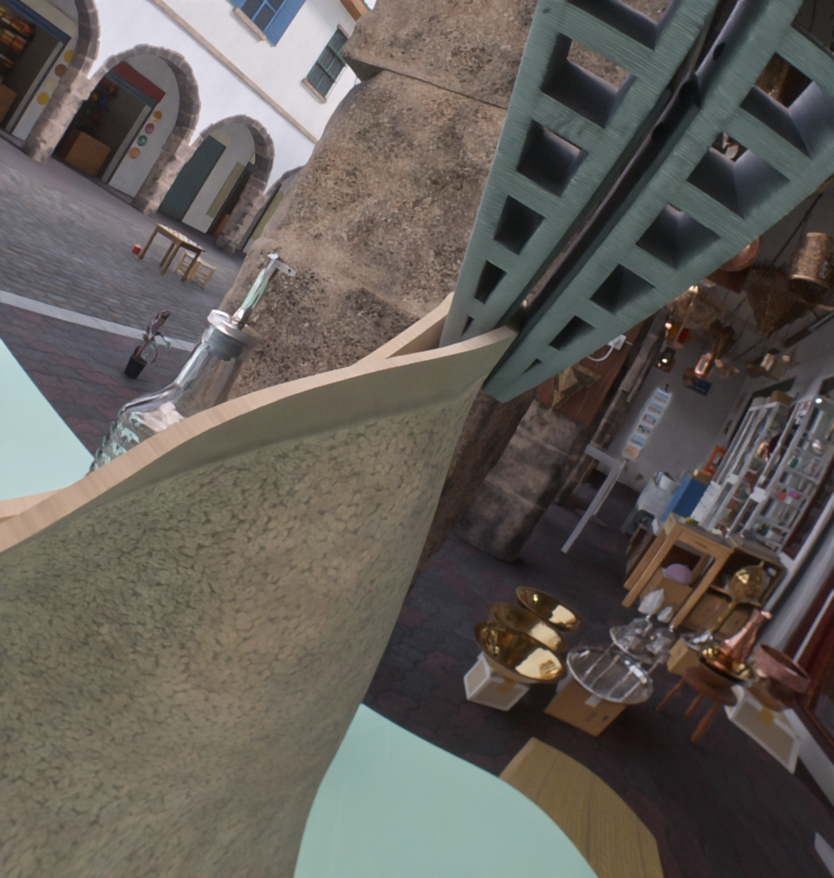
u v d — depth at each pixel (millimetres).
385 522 79
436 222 854
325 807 236
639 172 69
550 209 73
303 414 69
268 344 885
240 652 69
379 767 296
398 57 964
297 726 78
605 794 1099
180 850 66
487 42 904
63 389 2421
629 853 986
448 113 899
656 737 1457
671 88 60
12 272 3490
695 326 4734
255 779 75
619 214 69
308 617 73
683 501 6320
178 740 63
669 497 7068
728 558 3077
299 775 86
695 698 1692
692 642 2229
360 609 80
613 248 71
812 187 55
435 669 1693
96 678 61
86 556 60
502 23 904
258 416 65
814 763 1702
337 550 75
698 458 10257
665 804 1175
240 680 68
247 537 70
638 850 1004
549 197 72
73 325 3303
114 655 63
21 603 57
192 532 67
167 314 3082
